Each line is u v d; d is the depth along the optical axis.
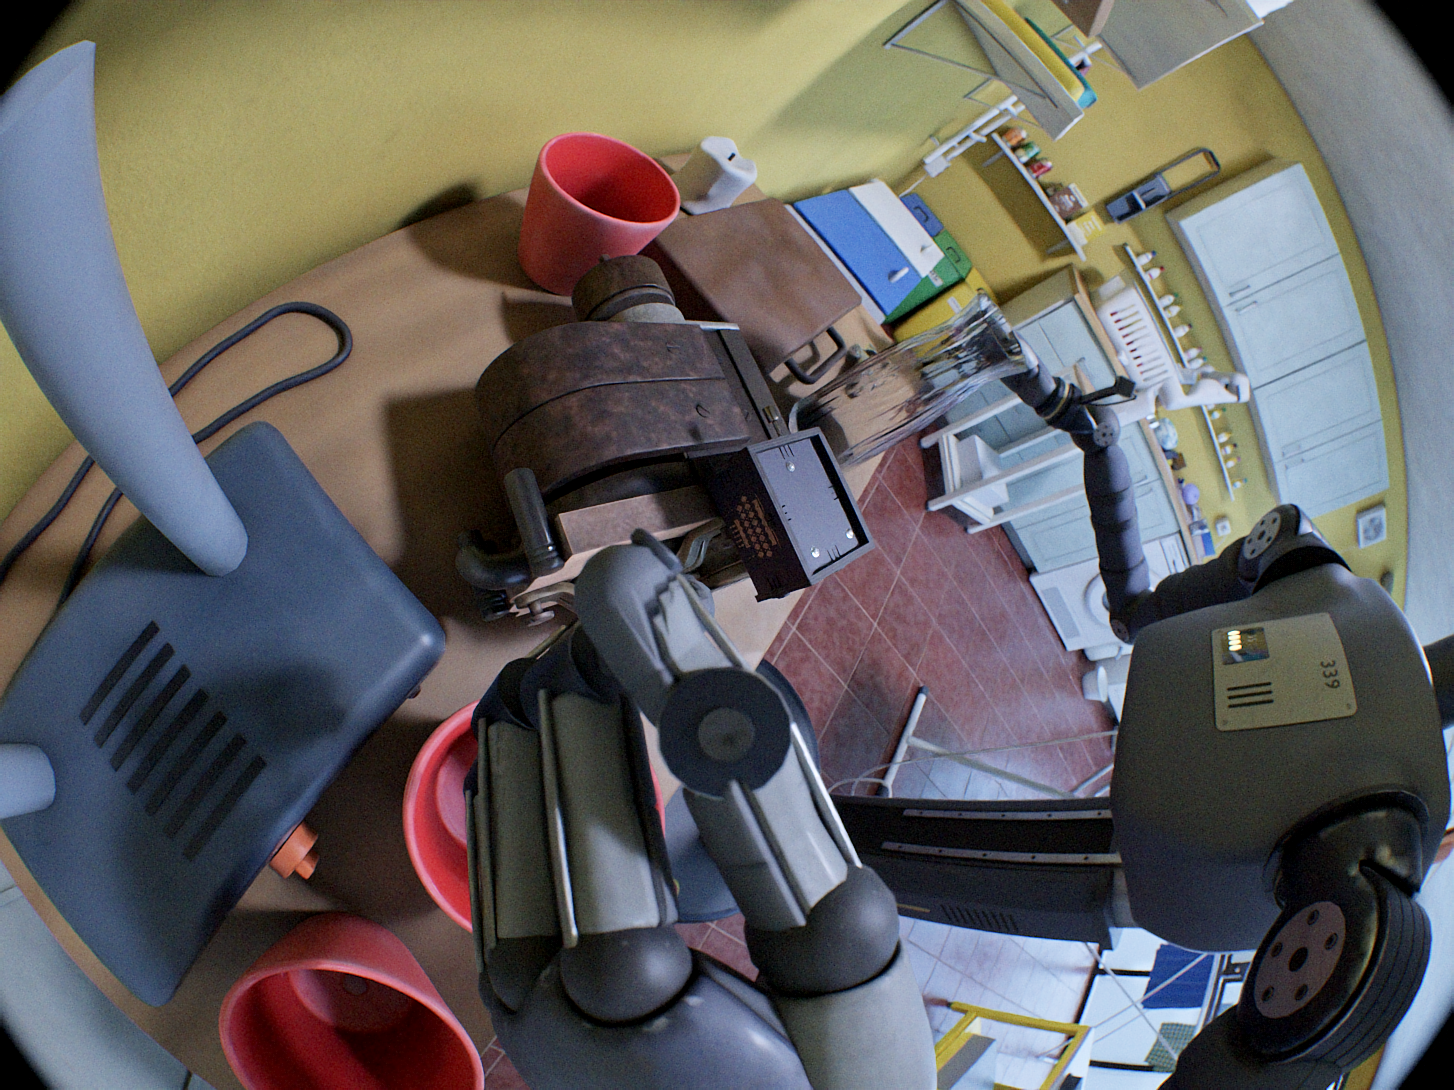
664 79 0.359
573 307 0.332
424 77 0.190
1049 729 2.281
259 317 0.220
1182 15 0.272
